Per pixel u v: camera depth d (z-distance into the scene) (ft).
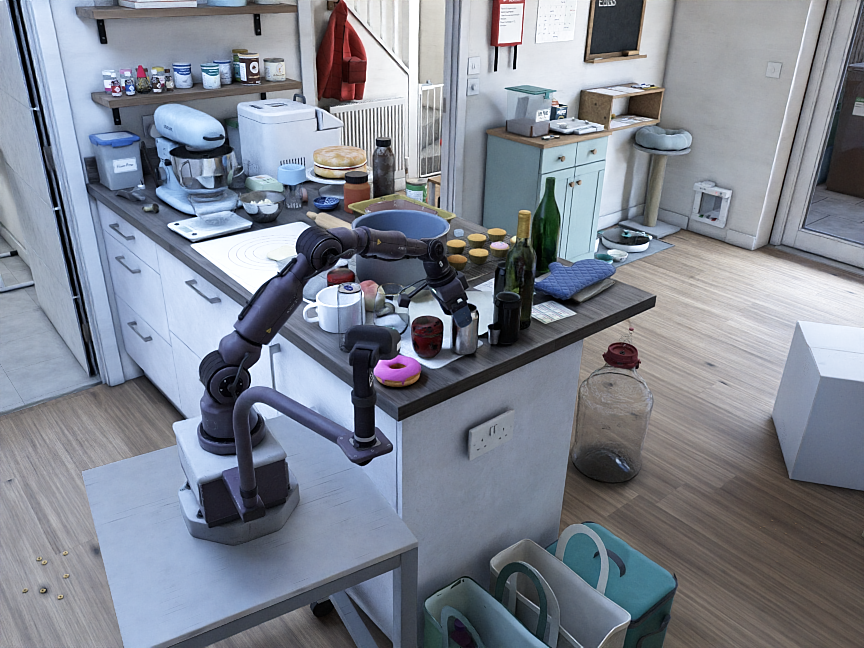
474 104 13.338
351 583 4.635
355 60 16.765
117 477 5.279
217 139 8.061
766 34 14.787
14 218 14.510
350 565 4.581
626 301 6.658
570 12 14.062
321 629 6.982
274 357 6.593
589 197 14.156
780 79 14.821
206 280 7.354
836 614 7.288
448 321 6.204
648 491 8.890
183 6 8.891
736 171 16.073
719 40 15.555
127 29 9.147
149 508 4.999
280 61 10.113
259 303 4.465
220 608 4.261
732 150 16.010
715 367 11.609
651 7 15.601
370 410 3.185
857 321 13.209
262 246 7.647
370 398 3.145
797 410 9.205
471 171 13.899
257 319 4.448
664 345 12.223
